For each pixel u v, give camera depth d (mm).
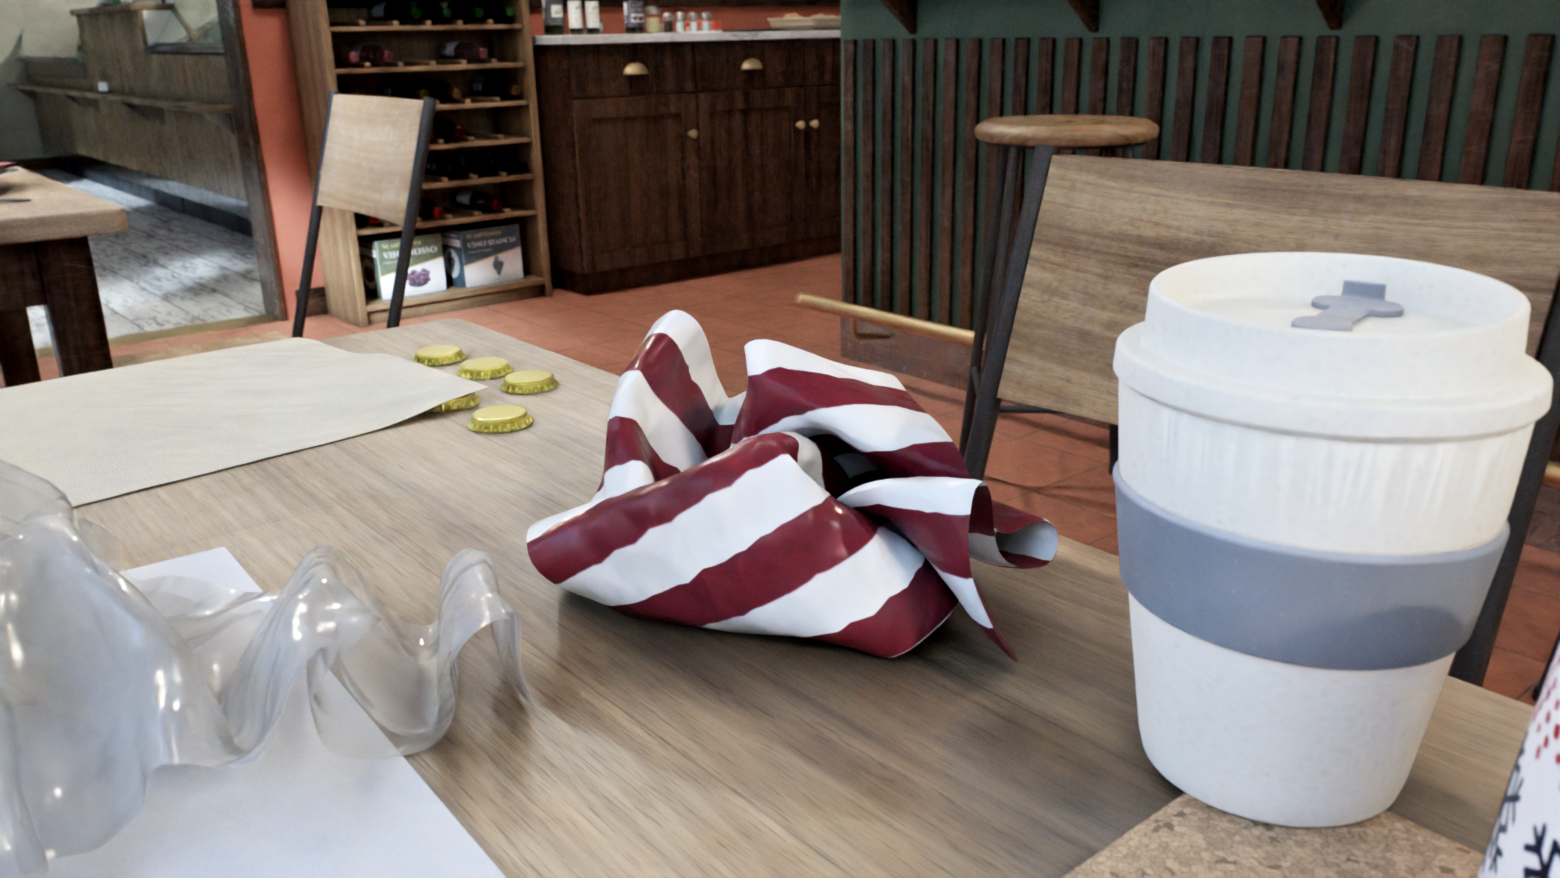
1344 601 255
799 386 389
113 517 494
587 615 403
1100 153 2792
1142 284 848
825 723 338
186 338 4023
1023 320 912
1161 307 274
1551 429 652
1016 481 2633
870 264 3452
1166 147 2671
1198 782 293
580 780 315
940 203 3216
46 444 581
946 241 3210
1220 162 2581
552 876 279
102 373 703
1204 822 289
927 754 323
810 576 358
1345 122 2349
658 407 435
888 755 323
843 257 3553
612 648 382
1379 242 732
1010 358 918
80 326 1438
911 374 3435
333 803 307
